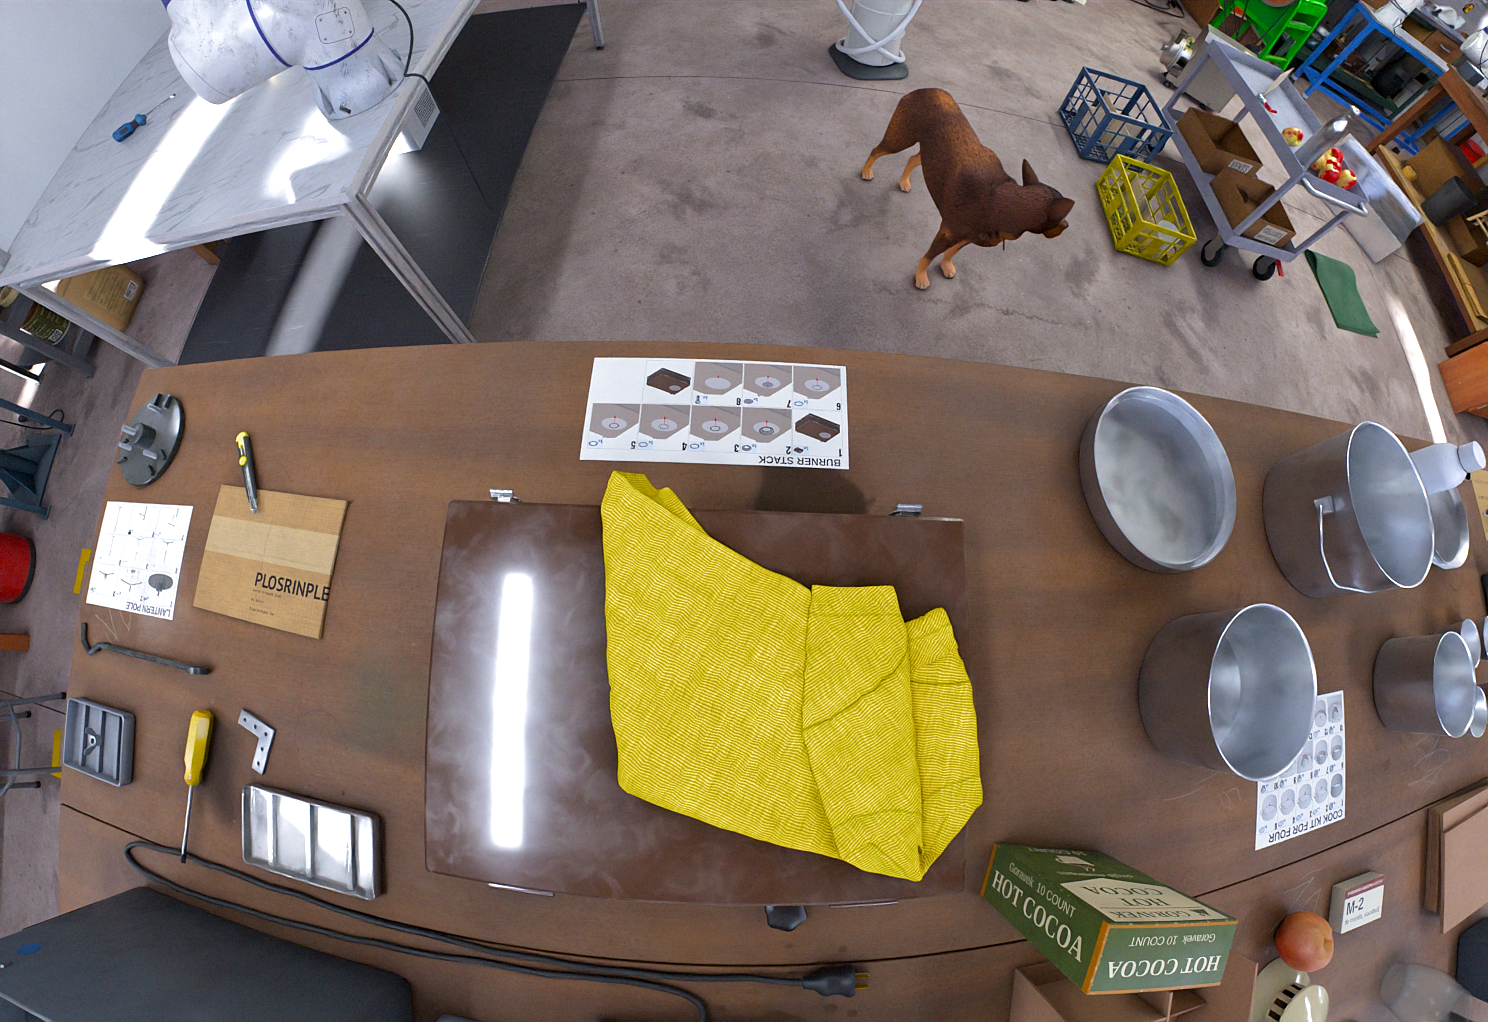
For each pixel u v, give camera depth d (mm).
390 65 741
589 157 1763
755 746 375
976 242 1366
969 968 460
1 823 953
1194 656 473
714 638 399
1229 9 2095
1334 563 508
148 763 439
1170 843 501
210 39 502
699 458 584
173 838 420
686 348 618
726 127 1835
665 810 373
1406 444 685
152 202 699
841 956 461
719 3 2103
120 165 731
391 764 480
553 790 371
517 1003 424
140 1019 226
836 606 411
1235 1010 364
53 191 712
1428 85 2227
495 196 1423
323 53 630
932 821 374
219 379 576
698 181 1750
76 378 1426
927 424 612
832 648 397
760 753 375
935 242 1464
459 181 1436
